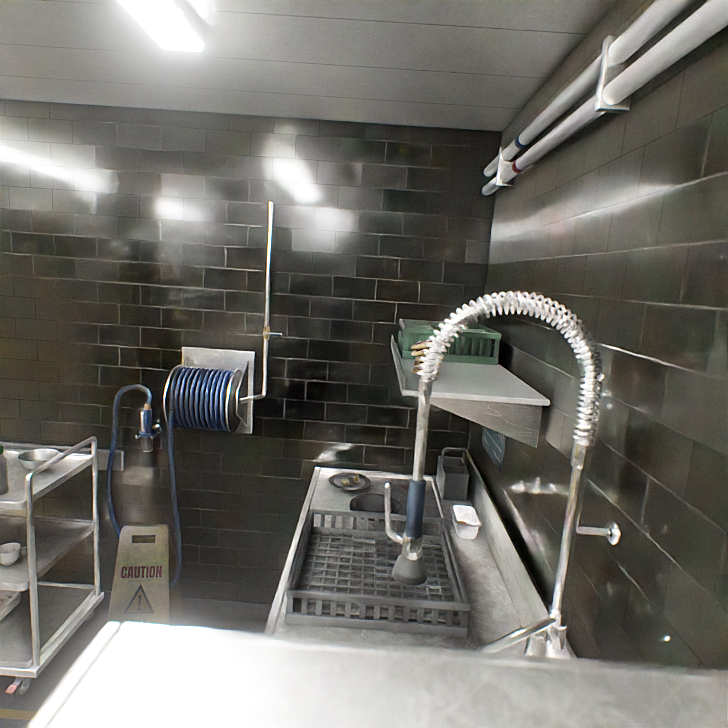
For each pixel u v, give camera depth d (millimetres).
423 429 959
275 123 2222
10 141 2264
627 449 969
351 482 2327
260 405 2440
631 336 984
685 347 813
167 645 459
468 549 1797
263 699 408
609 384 1060
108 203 2298
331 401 2428
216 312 2370
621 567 960
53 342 2414
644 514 896
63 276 2360
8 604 2289
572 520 980
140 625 481
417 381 1490
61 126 2247
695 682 458
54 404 2467
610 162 1130
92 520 2566
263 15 1336
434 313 2344
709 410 746
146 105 2185
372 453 2466
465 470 2239
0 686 2132
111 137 2250
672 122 896
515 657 474
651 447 889
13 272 2363
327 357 2392
